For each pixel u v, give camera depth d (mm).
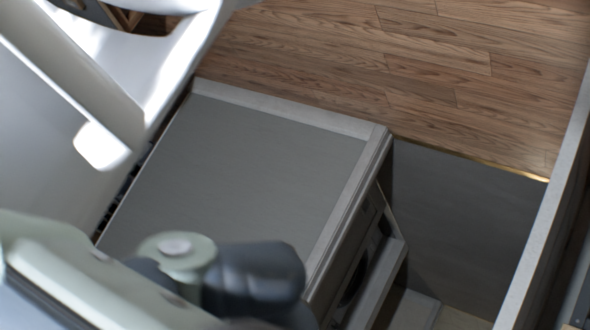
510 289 1273
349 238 3241
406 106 2402
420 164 2836
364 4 1923
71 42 80
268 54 2583
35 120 92
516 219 2842
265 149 2845
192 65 140
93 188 114
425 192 3118
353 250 3343
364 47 2161
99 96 83
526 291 1258
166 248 85
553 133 2028
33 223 54
